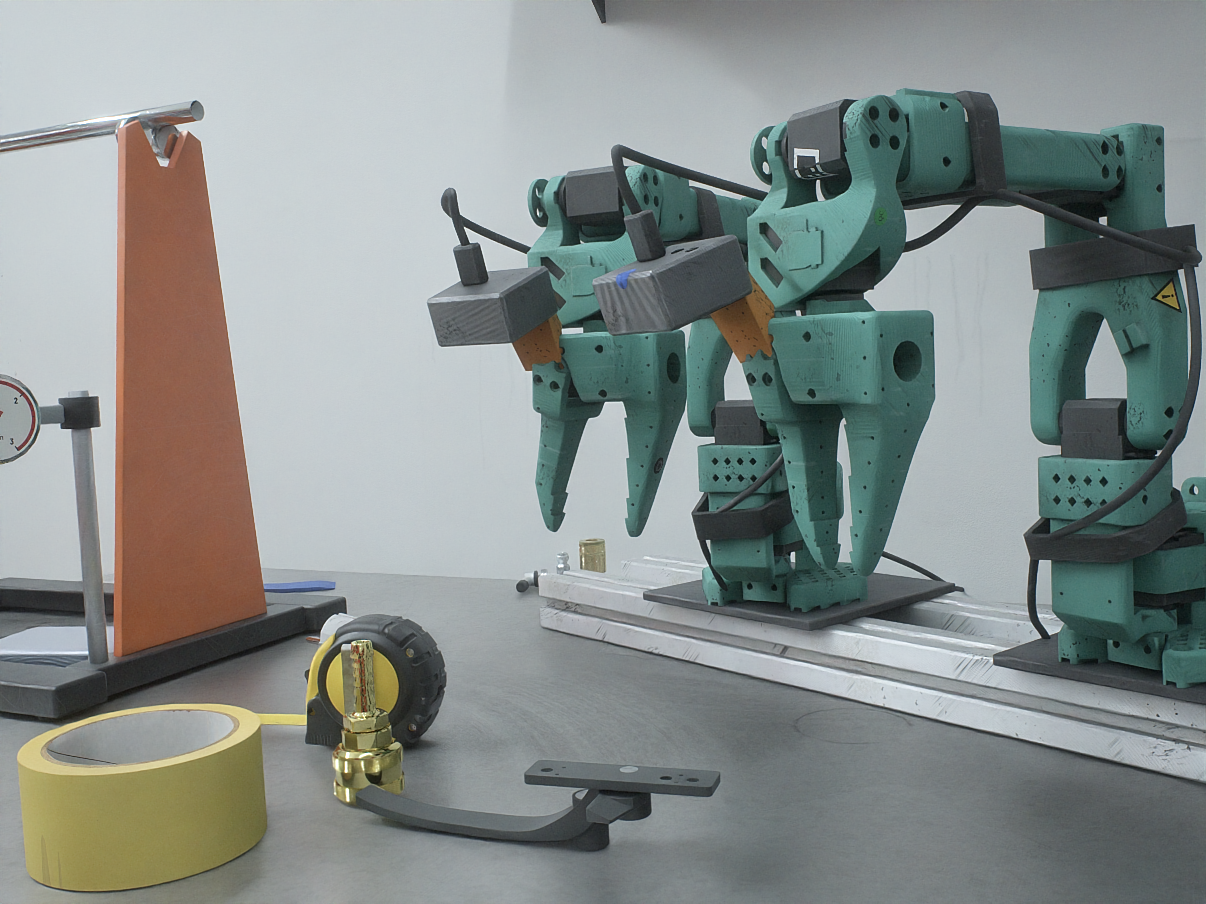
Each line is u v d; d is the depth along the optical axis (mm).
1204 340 877
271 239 1246
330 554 1247
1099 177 505
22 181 1400
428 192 1158
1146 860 471
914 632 691
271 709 738
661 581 942
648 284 426
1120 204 524
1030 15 910
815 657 725
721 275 438
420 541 1196
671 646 814
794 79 993
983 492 955
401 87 1161
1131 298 524
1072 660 584
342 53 1188
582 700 727
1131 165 519
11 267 1420
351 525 1232
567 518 1121
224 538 877
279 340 1253
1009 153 475
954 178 459
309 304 1232
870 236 437
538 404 587
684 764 605
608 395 565
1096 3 889
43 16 1362
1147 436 524
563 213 587
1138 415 525
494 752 637
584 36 1072
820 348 438
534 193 591
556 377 576
